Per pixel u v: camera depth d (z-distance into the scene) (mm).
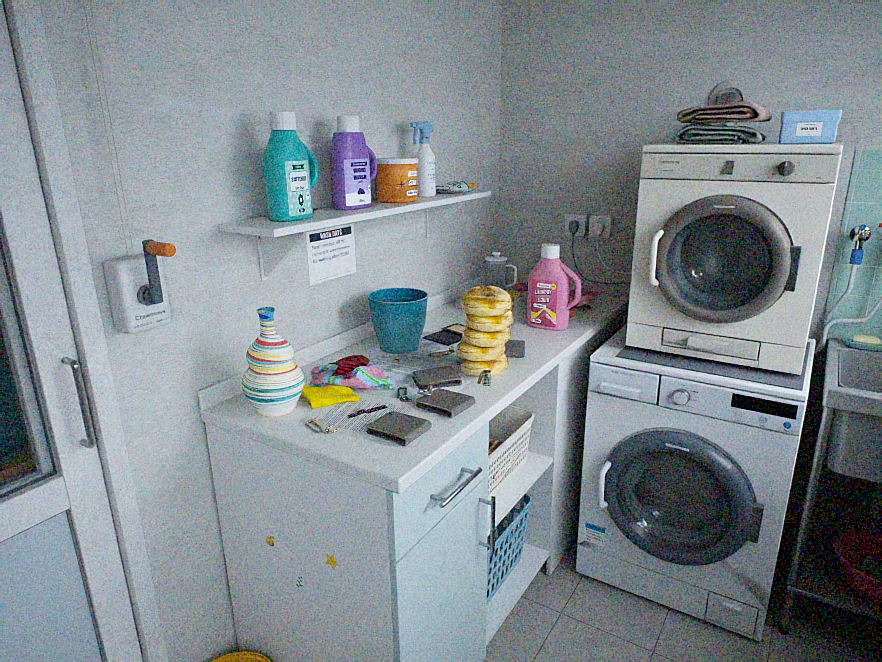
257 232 1343
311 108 1601
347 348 1845
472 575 1545
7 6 1009
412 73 1942
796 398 1616
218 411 1435
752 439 1708
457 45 2134
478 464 1472
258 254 1524
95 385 1218
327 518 1295
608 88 2219
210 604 1574
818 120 1595
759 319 1693
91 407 1239
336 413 1415
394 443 1276
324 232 1713
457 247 2351
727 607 1865
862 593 1806
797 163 1542
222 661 1566
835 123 1584
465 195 1974
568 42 2251
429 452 1238
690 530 1953
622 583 2074
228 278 1461
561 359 1795
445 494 1350
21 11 1012
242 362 1538
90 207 1163
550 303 1960
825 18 1829
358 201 1632
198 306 1402
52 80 1067
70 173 1116
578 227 2383
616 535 2033
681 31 2043
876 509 2026
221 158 1392
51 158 1085
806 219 1568
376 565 1249
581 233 2382
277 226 1351
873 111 1827
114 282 1184
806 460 2195
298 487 1321
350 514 1250
